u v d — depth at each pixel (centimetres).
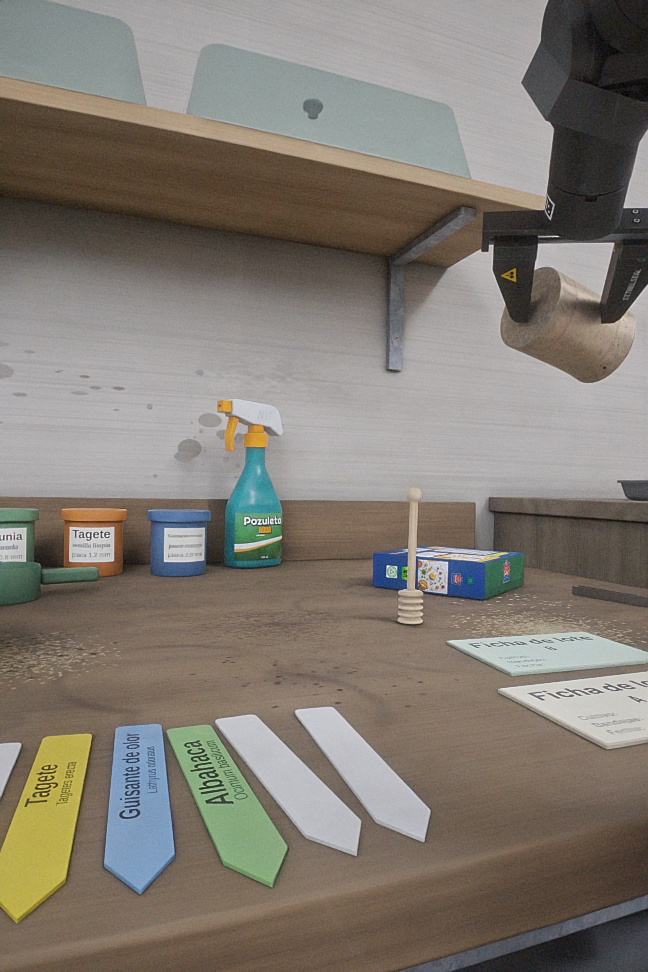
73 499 81.6
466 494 105.8
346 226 87.8
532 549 98.0
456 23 104.3
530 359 110.3
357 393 98.4
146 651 40.9
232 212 83.9
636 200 119.1
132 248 86.0
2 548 67.7
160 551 74.4
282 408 94.0
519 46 109.0
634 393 119.2
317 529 93.9
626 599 61.9
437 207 81.1
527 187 109.8
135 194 78.9
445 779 23.6
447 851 18.8
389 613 55.2
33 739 26.4
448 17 103.7
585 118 38.8
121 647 41.8
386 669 38.1
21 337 81.1
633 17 31.3
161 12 86.9
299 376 94.9
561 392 112.8
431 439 103.2
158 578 72.7
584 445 114.9
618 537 82.1
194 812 20.8
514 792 22.6
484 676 36.9
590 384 115.2
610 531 83.4
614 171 41.9
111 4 84.4
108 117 62.1
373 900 17.2
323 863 18.1
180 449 88.7
